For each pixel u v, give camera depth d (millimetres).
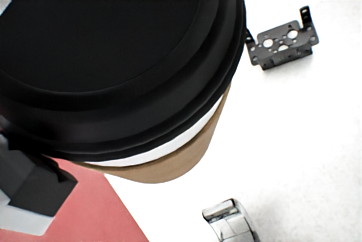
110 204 1409
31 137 83
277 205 313
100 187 1444
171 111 80
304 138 318
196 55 76
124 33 80
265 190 320
